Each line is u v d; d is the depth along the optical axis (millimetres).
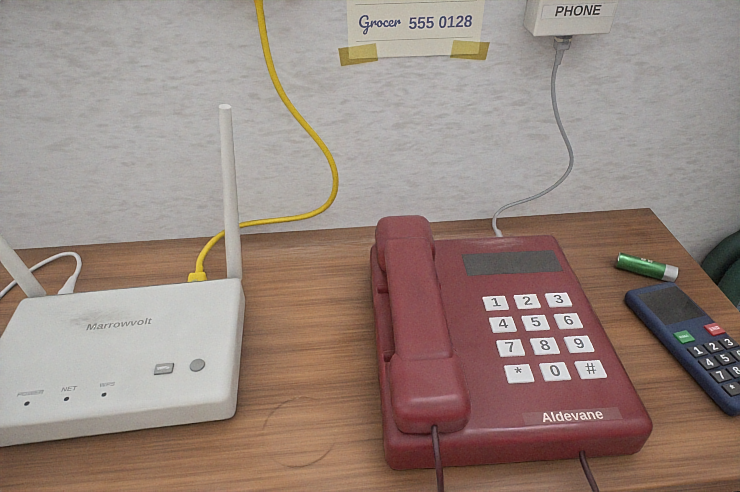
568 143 450
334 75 411
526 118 454
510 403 316
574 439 304
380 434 341
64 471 323
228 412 340
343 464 325
